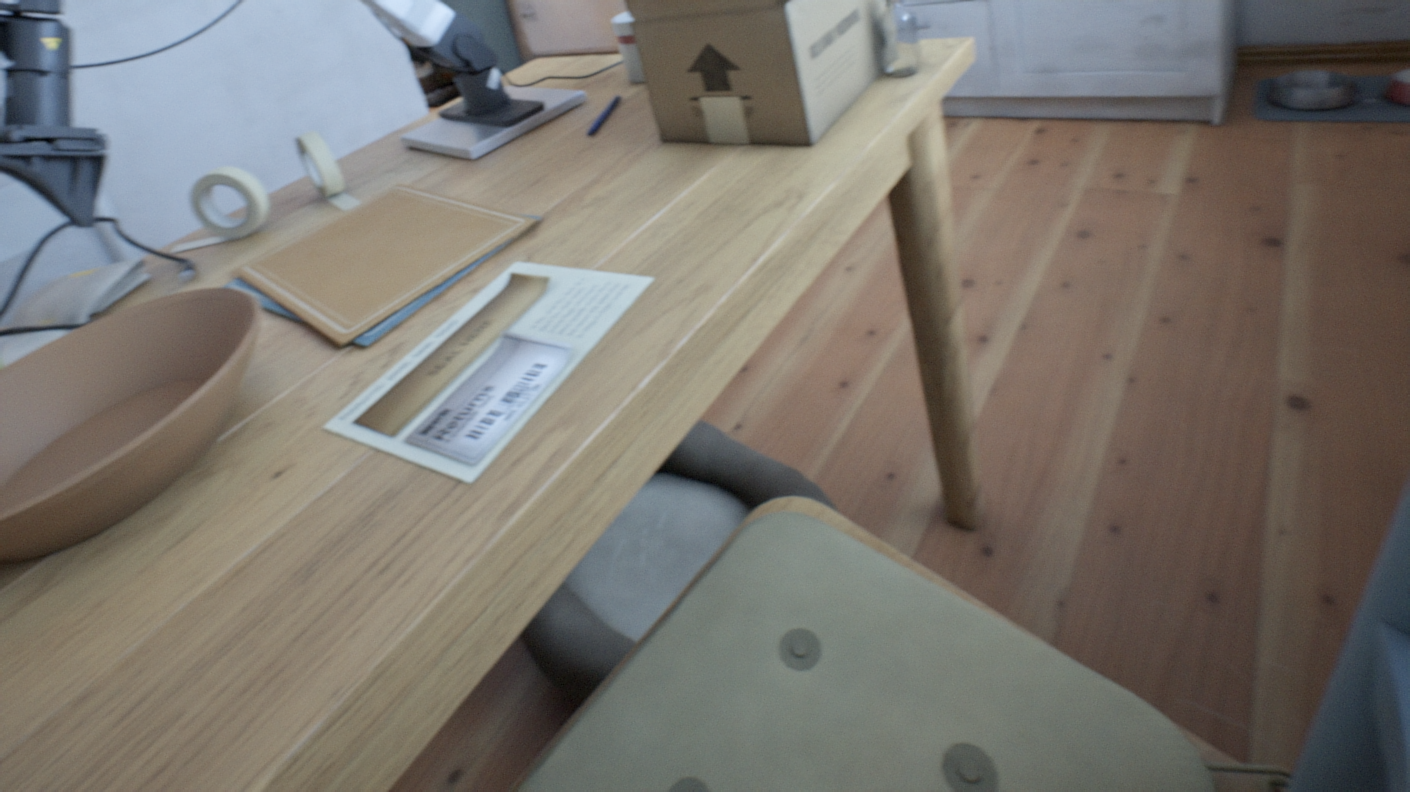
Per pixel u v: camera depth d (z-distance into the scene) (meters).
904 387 1.425
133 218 1.983
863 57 0.830
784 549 0.629
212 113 2.118
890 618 0.553
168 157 2.040
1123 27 2.026
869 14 0.842
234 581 0.409
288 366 0.609
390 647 0.347
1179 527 1.047
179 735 0.333
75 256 1.418
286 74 2.267
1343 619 0.896
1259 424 1.160
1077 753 0.451
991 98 2.374
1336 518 1.004
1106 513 1.093
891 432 1.334
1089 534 1.071
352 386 0.557
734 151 0.778
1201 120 2.041
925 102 0.805
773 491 1.140
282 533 0.434
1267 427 1.152
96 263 1.443
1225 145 1.898
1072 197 1.863
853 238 1.952
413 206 0.849
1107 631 0.951
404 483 0.446
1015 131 2.265
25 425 0.577
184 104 2.064
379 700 0.342
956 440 1.067
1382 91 1.931
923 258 0.971
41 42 0.737
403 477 0.451
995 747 0.465
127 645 0.388
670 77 0.807
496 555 0.390
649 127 0.914
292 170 2.290
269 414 0.552
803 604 0.580
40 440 0.577
